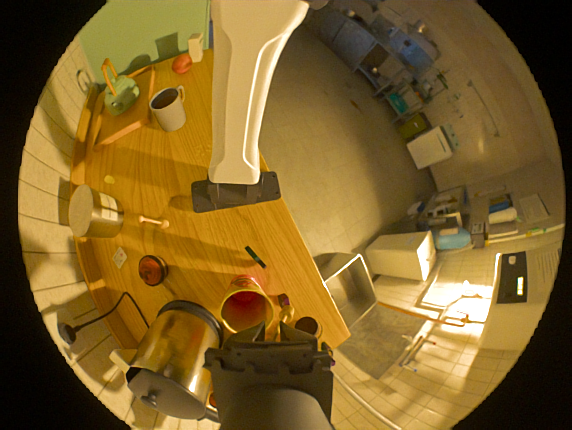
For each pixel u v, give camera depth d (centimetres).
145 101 28.5
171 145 30.7
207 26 31.9
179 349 12.6
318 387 5.3
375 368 51.3
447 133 167.9
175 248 27.5
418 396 18.9
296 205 134.2
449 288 68.9
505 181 84.9
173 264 26.6
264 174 36.1
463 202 111.7
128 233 23.7
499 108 63.3
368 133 190.0
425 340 46.5
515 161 67.3
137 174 26.6
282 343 8.2
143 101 28.3
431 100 165.8
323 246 135.2
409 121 201.9
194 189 30.3
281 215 36.7
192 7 19.2
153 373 6.2
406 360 42.8
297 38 205.6
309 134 154.4
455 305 53.3
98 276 16.6
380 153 189.5
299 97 162.5
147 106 27.0
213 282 28.8
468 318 32.2
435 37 87.7
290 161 140.6
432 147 178.4
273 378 5.6
